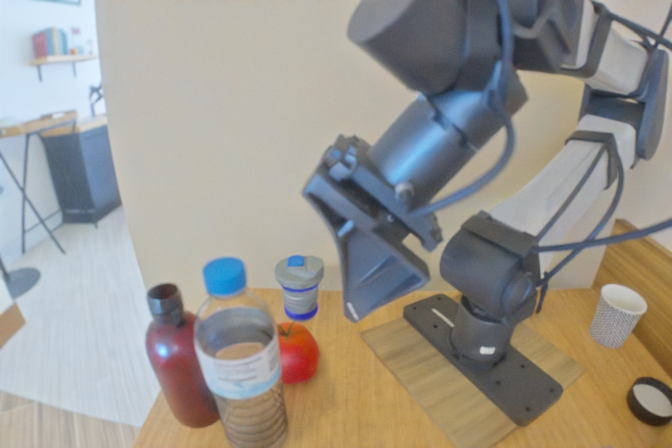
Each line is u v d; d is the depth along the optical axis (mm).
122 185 606
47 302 1500
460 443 264
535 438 266
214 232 641
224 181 597
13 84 1734
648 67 258
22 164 1909
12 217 1848
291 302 414
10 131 1515
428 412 298
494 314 279
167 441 269
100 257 1929
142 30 485
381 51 169
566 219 298
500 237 278
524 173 566
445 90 203
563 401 299
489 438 265
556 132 531
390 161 224
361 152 238
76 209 2302
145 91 530
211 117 549
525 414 273
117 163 587
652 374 309
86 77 2474
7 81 1680
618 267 415
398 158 221
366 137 555
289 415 305
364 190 244
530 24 180
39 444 830
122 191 611
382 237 220
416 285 229
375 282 252
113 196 2517
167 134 562
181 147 572
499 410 291
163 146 572
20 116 1841
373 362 367
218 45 498
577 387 312
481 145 215
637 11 347
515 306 276
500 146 549
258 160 579
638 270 374
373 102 531
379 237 216
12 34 1636
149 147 573
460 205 599
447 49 164
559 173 303
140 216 633
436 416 292
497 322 307
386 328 405
